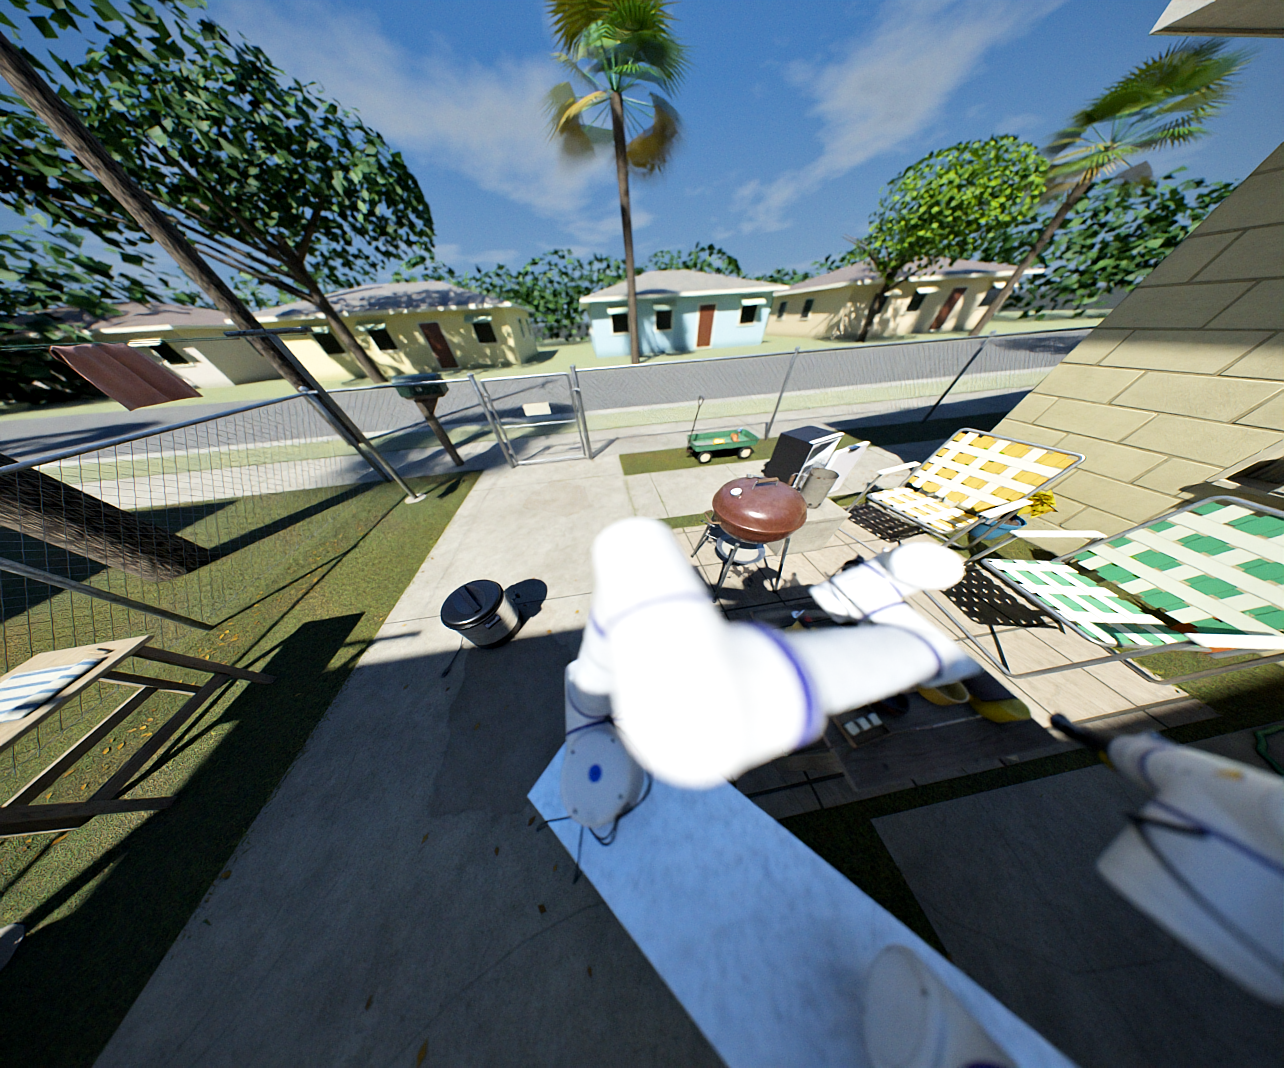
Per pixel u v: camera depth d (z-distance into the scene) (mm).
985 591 1637
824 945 512
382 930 816
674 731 182
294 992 746
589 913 820
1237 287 1206
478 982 743
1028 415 1846
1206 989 683
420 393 2883
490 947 784
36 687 926
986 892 811
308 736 1229
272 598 1909
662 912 550
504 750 1148
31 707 868
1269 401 1182
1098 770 1002
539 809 676
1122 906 780
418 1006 721
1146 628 1064
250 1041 696
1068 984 697
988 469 1628
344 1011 721
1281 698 1143
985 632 1438
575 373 2754
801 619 835
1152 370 1417
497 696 1318
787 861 592
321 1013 720
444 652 1514
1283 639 845
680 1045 664
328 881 896
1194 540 1071
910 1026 352
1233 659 1270
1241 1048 628
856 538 2041
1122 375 1498
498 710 1269
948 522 1624
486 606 1329
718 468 3129
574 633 1563
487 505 2756
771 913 542
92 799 926
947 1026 337
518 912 828
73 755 1047
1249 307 1190
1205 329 1282
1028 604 1553
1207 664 1260
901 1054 342
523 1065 656
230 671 1291
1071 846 869
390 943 798
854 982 482
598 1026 687
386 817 1007
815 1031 451
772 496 1229
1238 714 1109
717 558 1982
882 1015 382
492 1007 714
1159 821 324
